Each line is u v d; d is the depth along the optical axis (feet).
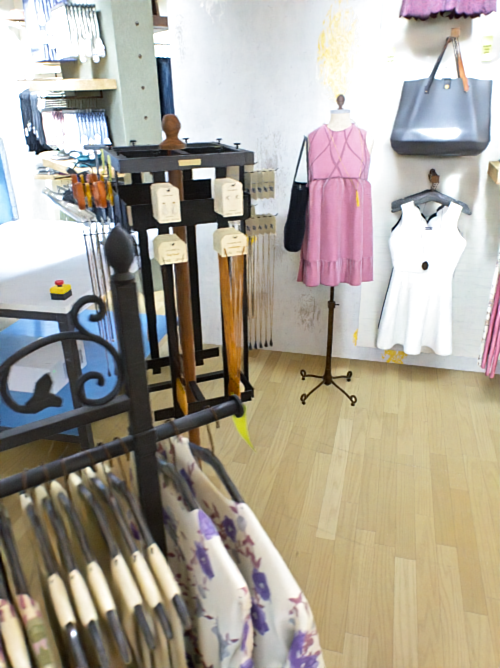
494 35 9.098
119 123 14.595
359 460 8.964
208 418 2.903
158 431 2.768
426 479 8.504
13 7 21.052
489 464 8.813
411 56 9.541
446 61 9.434
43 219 24.075
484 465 8.792
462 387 11.068
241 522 2.880
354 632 6.144
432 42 9.371
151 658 2.863
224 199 4.605
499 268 9.233
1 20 20.501
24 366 9.476
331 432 9.705
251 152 4.848
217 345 13.092
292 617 2.762
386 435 9.593
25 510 2.856
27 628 2.274
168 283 5.054
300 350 12.591
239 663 2.691
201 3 10.062
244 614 2.551
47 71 20.539
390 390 11.009
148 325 6.478
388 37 9.513
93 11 13.631
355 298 11.695
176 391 5.558
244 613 2.550
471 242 10.587
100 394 9.585
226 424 9.996
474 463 8.843
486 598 6.521
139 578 2.525
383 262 11.214
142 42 13.914
